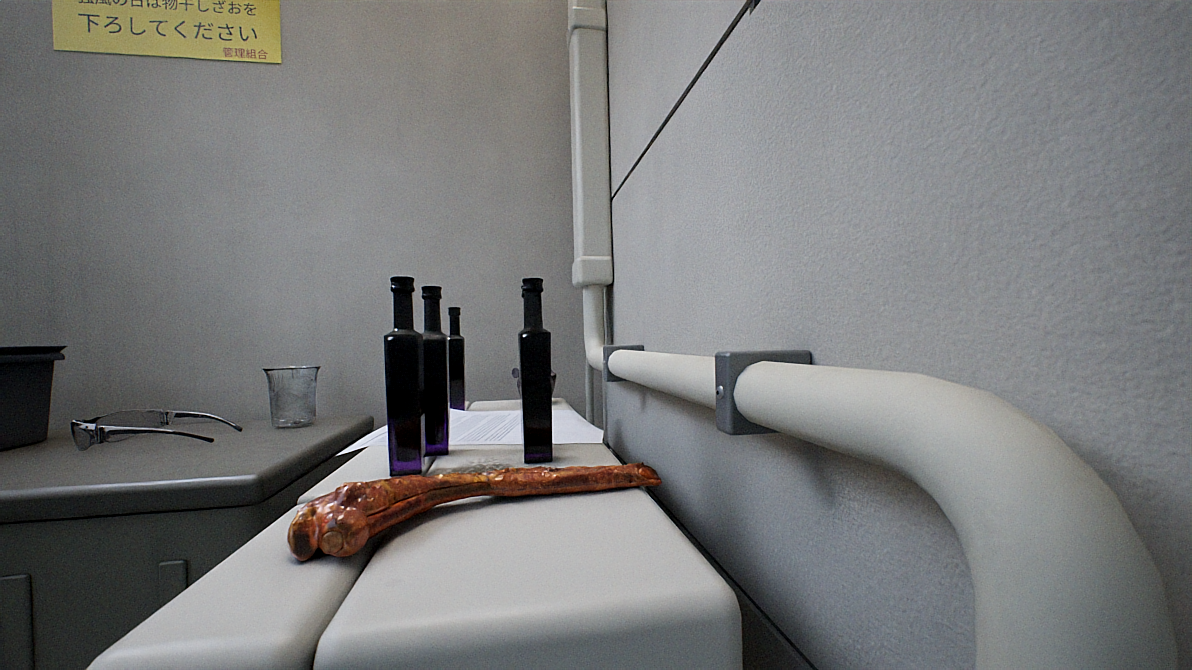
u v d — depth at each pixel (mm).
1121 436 137
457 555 226
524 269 915
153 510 456
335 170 861
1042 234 156
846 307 249
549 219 922
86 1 797
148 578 464
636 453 689
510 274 911
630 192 684
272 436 670
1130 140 134
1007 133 166
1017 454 127
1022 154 162
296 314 852
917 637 210
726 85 377
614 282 805
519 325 914
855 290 242
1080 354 147
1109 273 139
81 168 798
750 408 254
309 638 173
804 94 279
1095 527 115
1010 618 121
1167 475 128
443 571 210
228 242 834
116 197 807
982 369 178
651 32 566
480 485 293
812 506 282
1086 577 111
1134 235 133
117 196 807
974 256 180
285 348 850
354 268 867
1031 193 159
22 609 444
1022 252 163
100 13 800
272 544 243
